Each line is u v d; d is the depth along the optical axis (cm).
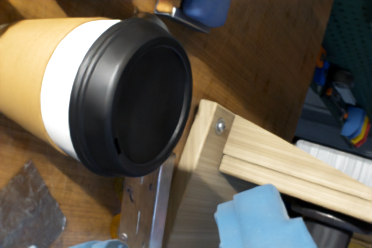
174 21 35.3
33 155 27.1
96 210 33.7
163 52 17.9
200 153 41.2
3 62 19.1
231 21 43.4
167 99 19.0
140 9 31.9
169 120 19.5
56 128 17.2
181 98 19.9
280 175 41.8
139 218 33.1
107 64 15.8
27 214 27.8
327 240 43.1
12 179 26.1
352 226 41.2
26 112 18.2
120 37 16.4
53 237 30.4
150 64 17.4
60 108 16.5
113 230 35.4
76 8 26.9
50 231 30.0
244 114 51.3
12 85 18.5
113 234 35.4
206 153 42.1
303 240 6.0
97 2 28.2
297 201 45.1
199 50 40.0
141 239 33.3
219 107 41.9
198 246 46.1
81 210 32.2
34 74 17.4
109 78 15.6
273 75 55.6
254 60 49.9
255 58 50.0
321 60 107.4
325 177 39.7
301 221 6.4
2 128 24.6
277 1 51.2
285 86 60.1
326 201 39.2
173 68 18.8
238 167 43.9
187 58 19.2
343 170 42.0
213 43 41.6
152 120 18.4
